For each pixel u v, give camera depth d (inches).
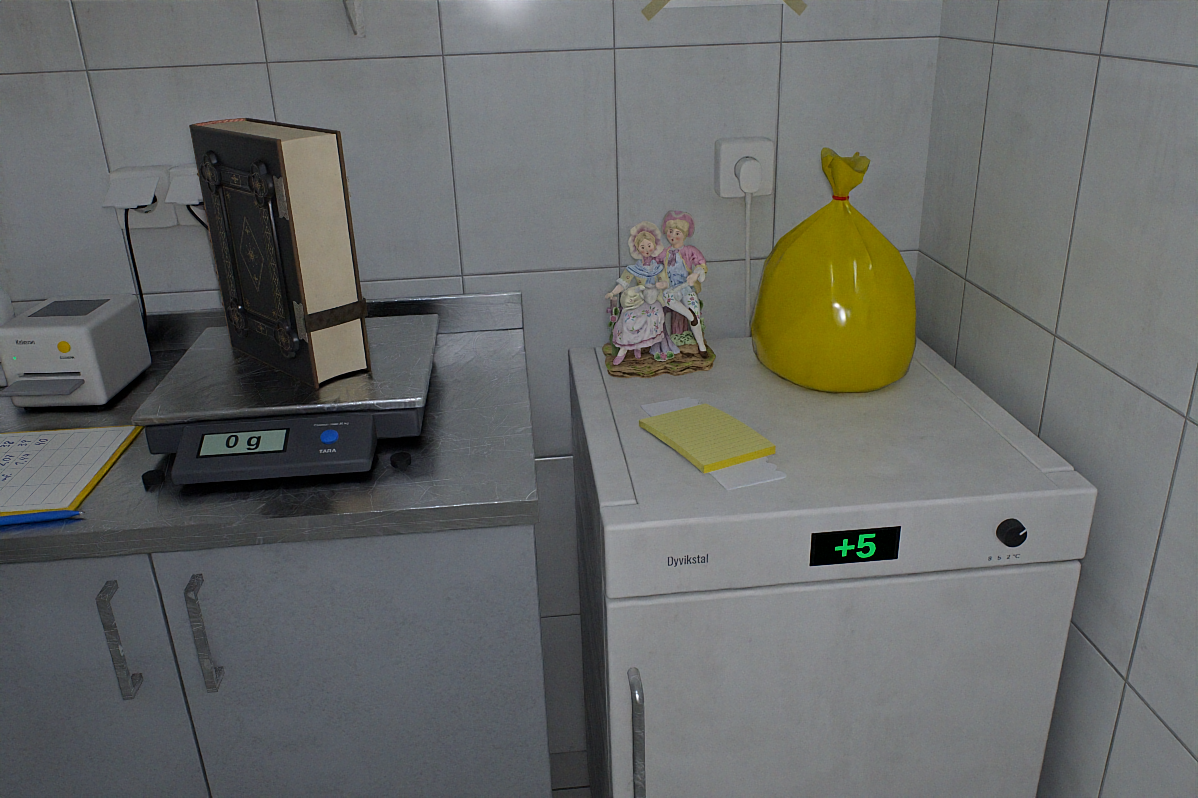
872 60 57.51
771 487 42.75
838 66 57.45
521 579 44.13
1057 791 49.63
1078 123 43.98
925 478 43.07
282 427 44.17
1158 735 41.11
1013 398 51.54
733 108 57.81
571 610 70.65
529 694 46.71
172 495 42.11
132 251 53.44
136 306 54.61
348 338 47.39
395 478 42.95
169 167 55.32
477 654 45.51
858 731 45.97
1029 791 48.68
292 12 53.43
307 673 44.99
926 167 60.34
